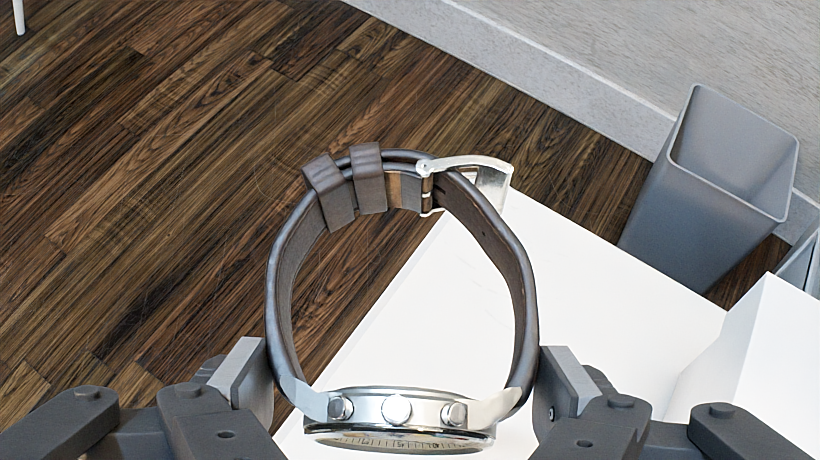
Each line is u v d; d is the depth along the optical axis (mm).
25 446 95
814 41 1186
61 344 1170
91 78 1536
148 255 1300
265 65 1620
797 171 1406
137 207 1356
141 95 1523
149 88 1538
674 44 1383
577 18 1473
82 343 1178
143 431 118
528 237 523
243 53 1635
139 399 1139
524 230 526
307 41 1684
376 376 447
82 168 1391
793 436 316
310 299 1295
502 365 462
